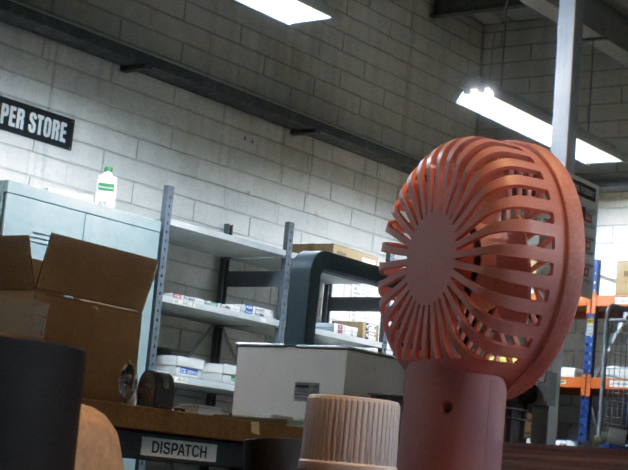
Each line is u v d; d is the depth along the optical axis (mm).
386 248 595
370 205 8917
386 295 589
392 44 9142
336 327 7891
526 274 526
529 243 9478
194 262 7684
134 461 6613
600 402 6339
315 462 458
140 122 7395
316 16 6534
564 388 9062
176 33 7615
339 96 8701
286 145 8303
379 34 9036
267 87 8182
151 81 7463
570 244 533
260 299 8093
